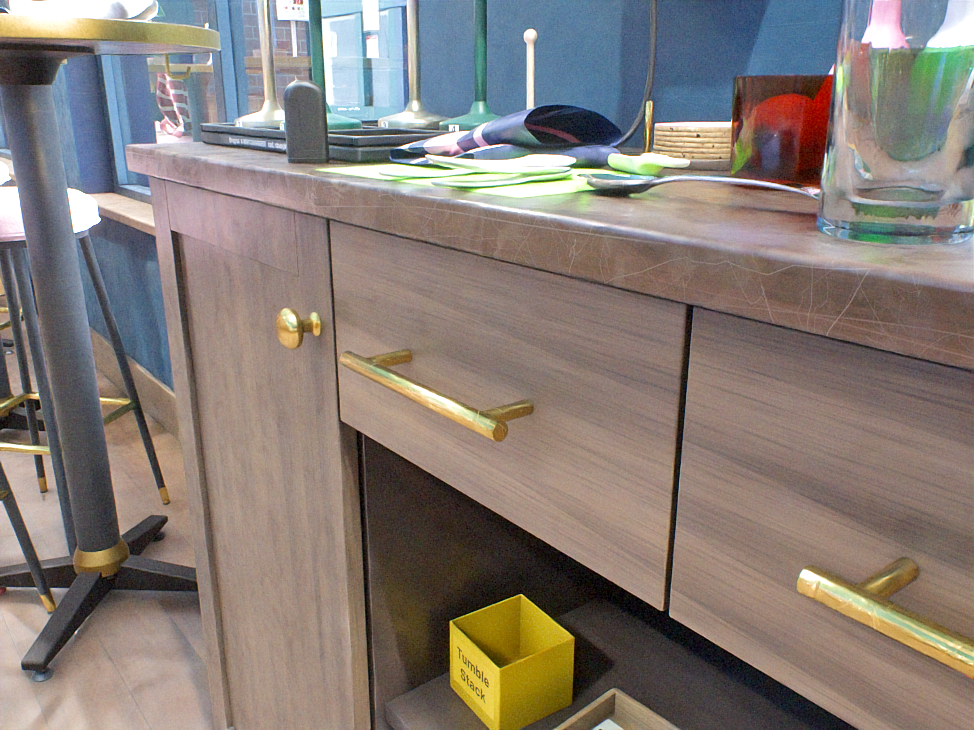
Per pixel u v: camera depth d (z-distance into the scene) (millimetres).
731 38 795
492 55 1065
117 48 1407
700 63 827
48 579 1655
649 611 953
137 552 1763
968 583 311
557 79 984
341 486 721
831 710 369
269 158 773
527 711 778
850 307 308
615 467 447
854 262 307
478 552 840
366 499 737
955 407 302
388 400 627
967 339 278
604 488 457
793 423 356
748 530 386
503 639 856
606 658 875
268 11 931
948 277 282
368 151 720
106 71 2713
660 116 877
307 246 683
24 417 2417
